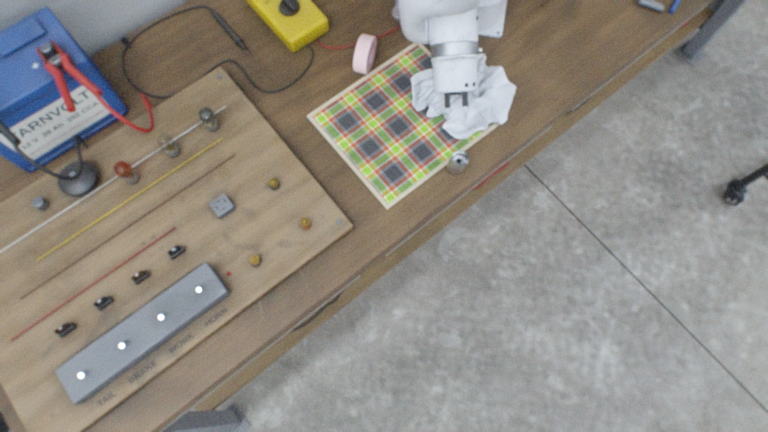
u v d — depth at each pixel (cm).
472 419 163.7
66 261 84.9
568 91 99.4
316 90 98.9
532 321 174.2
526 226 185.4
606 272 180.0
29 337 80.8
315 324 153.4
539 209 187.6
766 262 181.8
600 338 172.5
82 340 80.7
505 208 187.6
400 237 89.4
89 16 95.6
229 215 87.8
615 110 201.6
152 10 103.4
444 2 74.2
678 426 163.6
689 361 170.3
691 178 192.2
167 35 102.8
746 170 193.5
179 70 100.1
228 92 95.8
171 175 90.2
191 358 82.3
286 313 84.8
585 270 180.2
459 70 85.4
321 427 162.5
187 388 80.8
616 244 183.4
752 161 194.8
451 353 170.4
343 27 103.9
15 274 84.1
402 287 177.6
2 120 80.7
